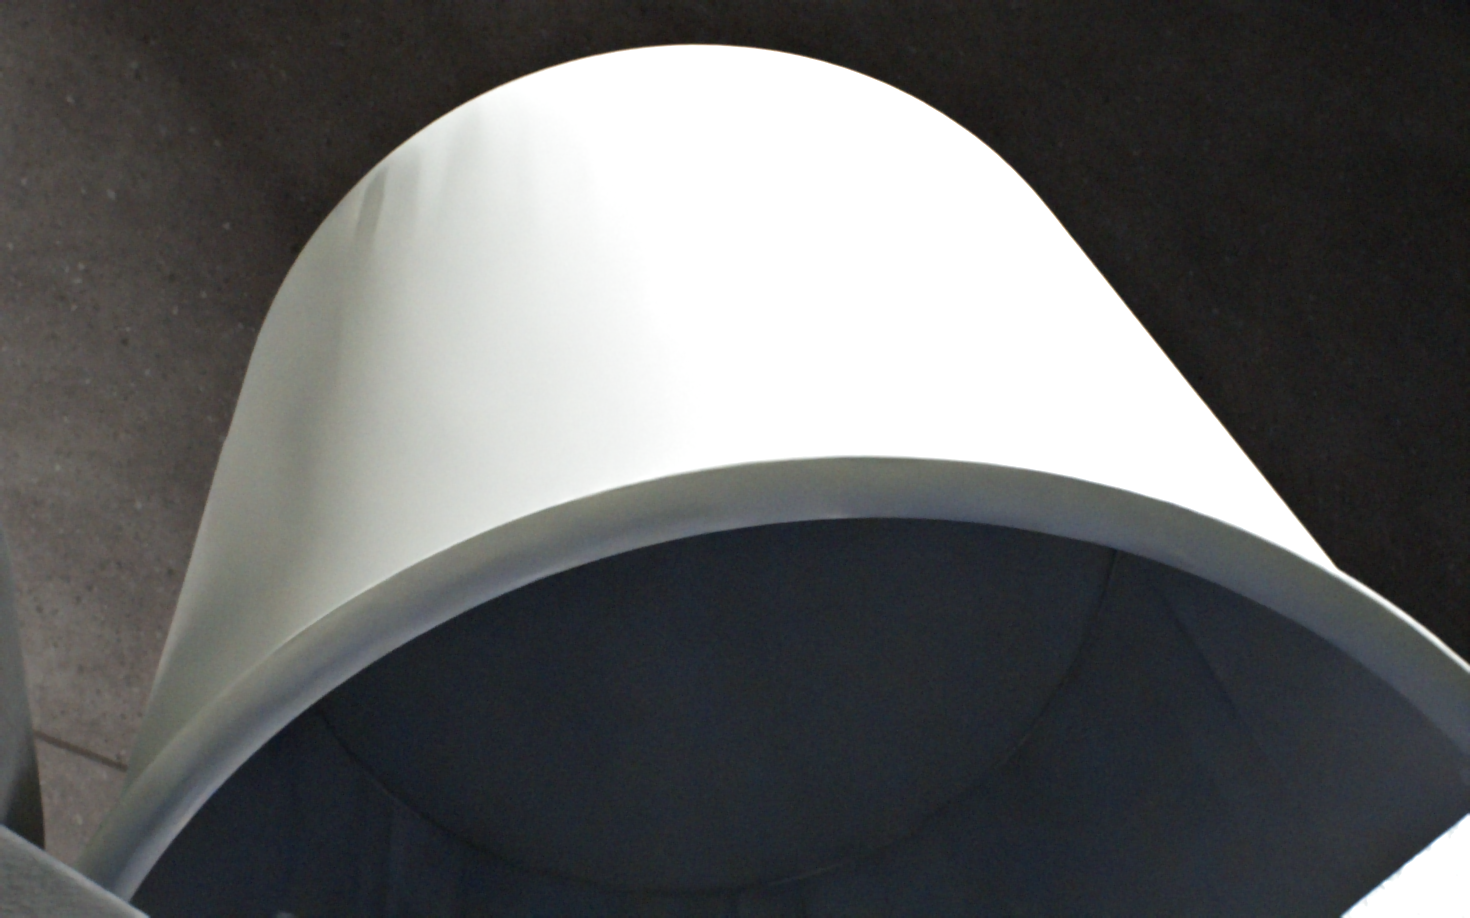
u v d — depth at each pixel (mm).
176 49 1598
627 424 194
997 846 275
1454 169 2129
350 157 1640
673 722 277
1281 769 245
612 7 1761
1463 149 2139
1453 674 186
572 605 273
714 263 217
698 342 204
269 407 236
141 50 1586
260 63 1624
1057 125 1931
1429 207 2105
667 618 274
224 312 1576
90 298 1536
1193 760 258
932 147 253
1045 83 1934
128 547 1515
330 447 214
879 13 1872
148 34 1591
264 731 181
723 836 281
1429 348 2071
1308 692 238
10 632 210
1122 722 269
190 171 1585
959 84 1894
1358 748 230
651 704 276
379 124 1655
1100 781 269
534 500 188
